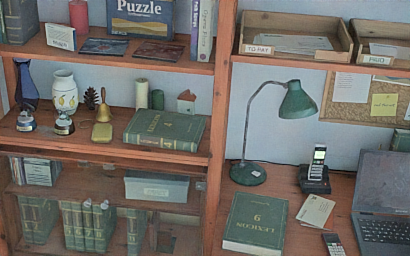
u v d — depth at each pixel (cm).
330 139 198.0
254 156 205.9
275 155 204.5
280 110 166.7
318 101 190.8
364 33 170.1
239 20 179.4
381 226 170.9
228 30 148.9
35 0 172.0
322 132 196.9
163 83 195.0
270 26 172.5
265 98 192.8
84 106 198.6
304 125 196.4
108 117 189.9
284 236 162.9
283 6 175.2
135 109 198.4
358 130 194.6
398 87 183.4
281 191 188.4
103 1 182.1
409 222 173.5
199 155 172.8
